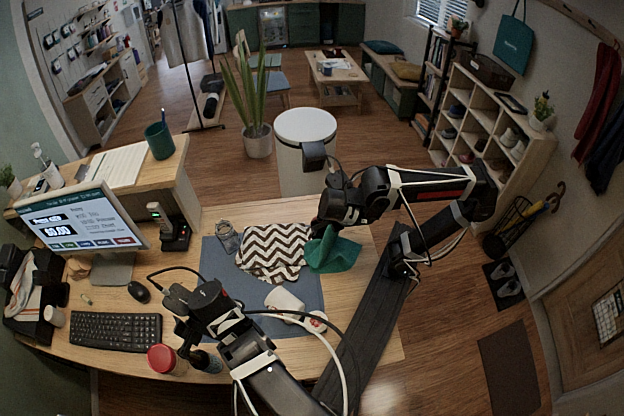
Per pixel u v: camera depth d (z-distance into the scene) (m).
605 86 0.499
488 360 1.183
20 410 0.334
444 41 1.749
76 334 0.632
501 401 0.981
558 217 1.124
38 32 1.191
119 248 0.733
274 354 0.320
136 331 0.678
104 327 0.667
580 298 0.954
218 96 2.786
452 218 0.553
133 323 0.695
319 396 0.571
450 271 1.609
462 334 1.332
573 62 0.719
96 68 2.282
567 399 0.691
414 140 2.463
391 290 0.750
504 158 1.533
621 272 0.595
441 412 1.043
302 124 1.430
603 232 0.728
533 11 0.846
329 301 0.779
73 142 2.297
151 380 1.183
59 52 1.679
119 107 2.935
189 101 3.070
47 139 1.027
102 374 1.141
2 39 0.391
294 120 1.457
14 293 0.545
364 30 3.939
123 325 0.685
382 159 2.284
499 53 1.314
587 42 0.533
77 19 1.793
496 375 1.106
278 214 0.983
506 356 1.169
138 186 0.709
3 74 0.513
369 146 2.394
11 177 0.639
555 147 1.065
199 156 2.367
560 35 0.726
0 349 0.416
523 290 1.445
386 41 2.954
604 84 0.498
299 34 3.920
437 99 1.983
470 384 1.119
